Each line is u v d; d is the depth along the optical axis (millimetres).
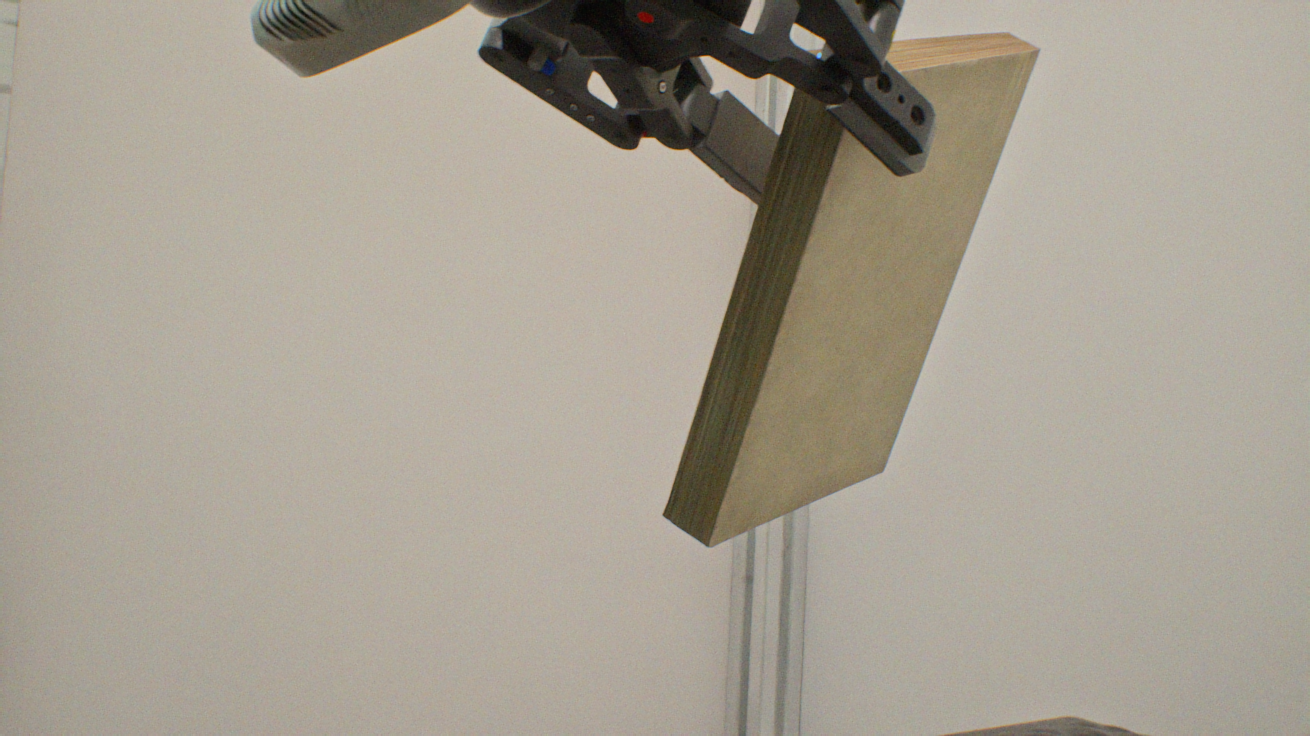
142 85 1096
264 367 1136
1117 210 1156
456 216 1226
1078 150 1186
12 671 1034
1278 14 1076
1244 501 1061
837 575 1325
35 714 1041
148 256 1094
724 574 1354
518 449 1248
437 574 1205
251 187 1136
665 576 1320
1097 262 1164
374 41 457
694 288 1348
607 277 1300
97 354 1072
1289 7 1071
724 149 574
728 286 1368
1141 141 1146
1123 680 1116
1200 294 1100
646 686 1305
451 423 1217
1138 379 1130
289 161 1153
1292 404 1042
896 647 1271
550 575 1259
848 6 488
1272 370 1055
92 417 1068
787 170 569
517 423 1248
